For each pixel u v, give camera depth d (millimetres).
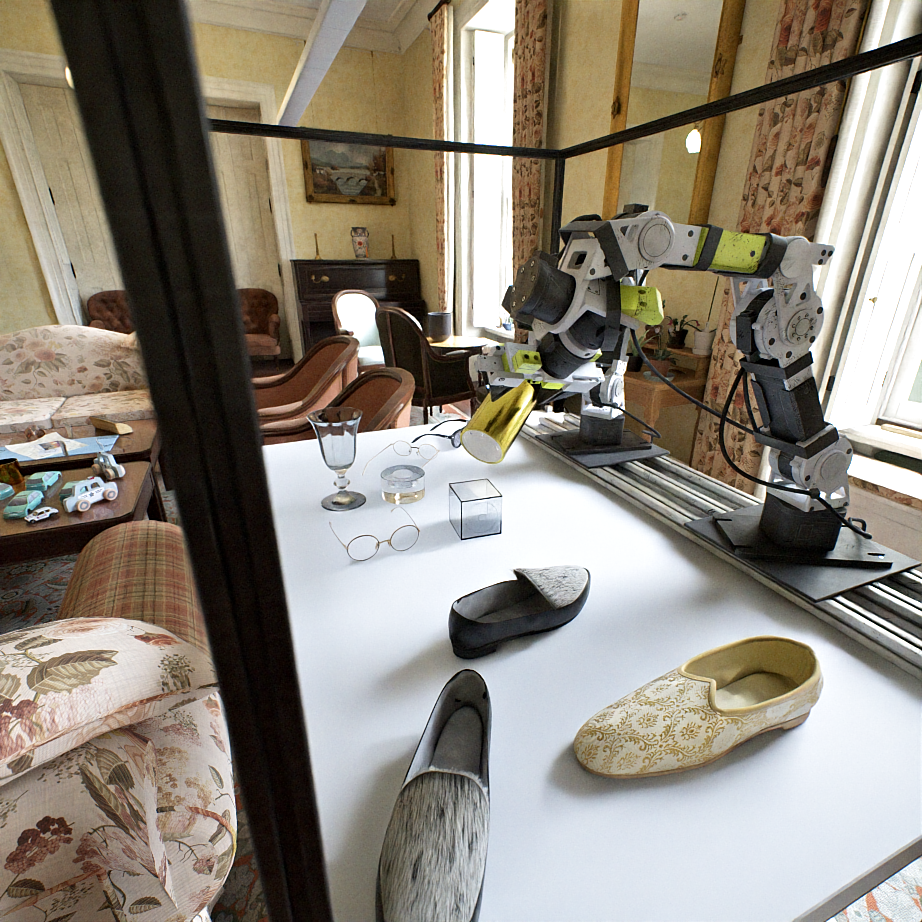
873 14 1687
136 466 2326
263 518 125
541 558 847
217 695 988
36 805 625
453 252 5247
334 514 991
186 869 761
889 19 1774
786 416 709
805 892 413
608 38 2967
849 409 2231
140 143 96
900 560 780
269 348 6069
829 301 2089
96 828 639
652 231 541
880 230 1946
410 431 1450
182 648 776
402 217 6568
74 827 629
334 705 575
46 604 2114
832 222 2006
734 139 2341
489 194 5028
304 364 2950
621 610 725
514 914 397
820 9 1802
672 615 715
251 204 6199
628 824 458
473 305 5366
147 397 3415
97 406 3198
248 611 137
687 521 902
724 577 799
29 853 608
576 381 703
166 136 95
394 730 545
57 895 640
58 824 624
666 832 452
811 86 806
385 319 3669
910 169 1874
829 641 671
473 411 4115
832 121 1817
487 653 643
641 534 919
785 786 491
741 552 780
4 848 602
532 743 530
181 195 98
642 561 839
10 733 594
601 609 727
